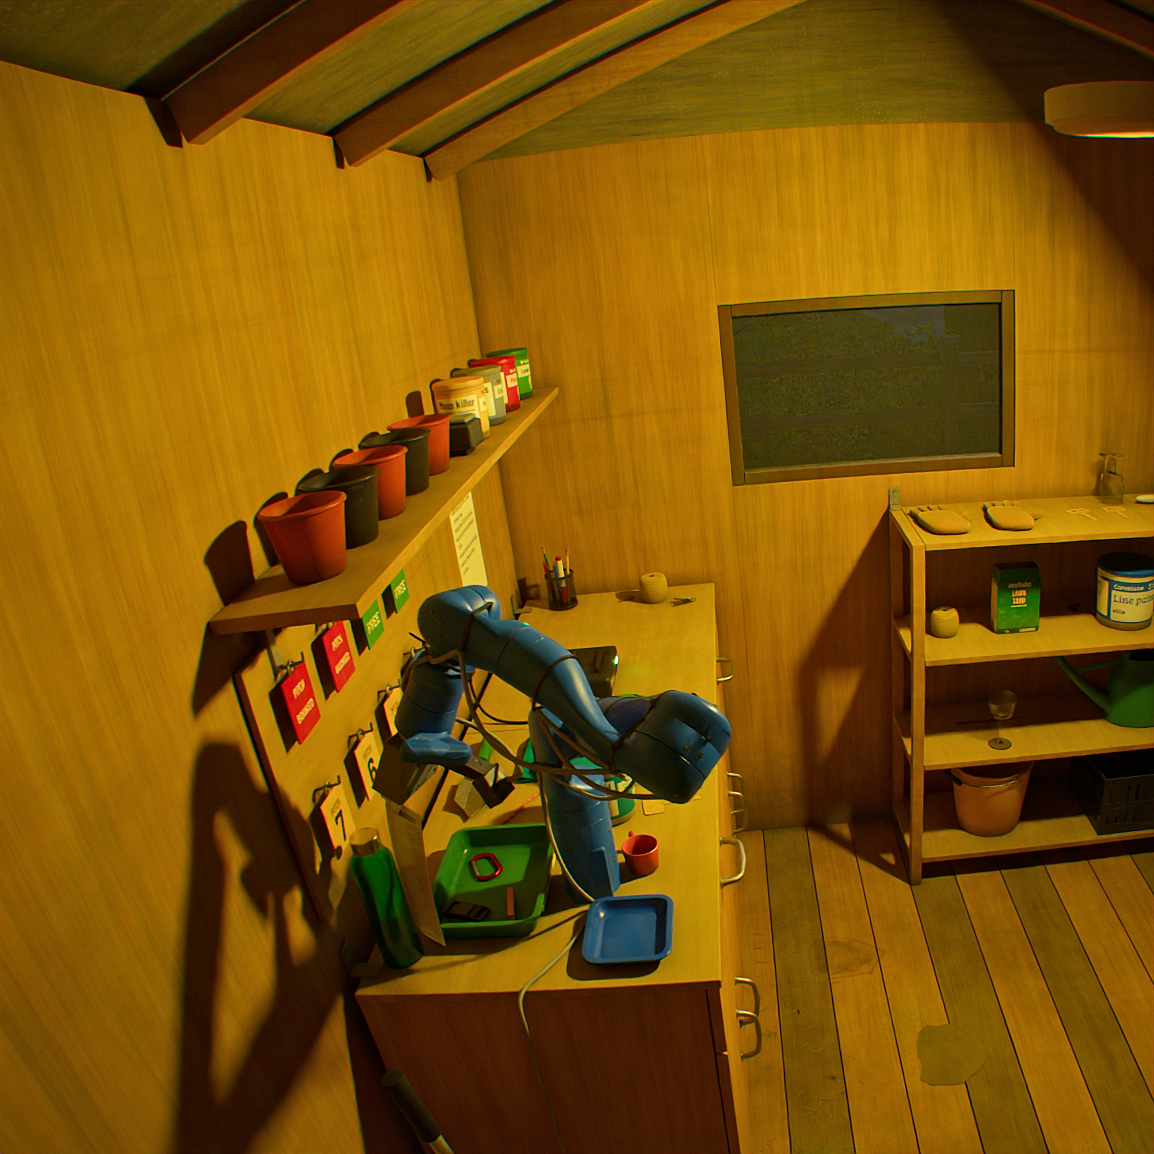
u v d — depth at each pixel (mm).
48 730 752
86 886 783
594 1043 1371
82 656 811
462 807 1749
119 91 842
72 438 800
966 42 2113
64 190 766
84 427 819
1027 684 2934
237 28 888
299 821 1231
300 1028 1178
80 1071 730
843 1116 2085
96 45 758
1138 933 2518
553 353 2463
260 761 1164
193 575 1028
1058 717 2803
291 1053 1141
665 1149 1490
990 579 2777
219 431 1096
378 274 1680
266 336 1225
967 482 2645
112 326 860
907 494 2659
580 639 2450
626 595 2709
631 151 2233
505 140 1945
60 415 780
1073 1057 2158
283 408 1281
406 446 1454
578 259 2354
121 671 875
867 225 2330
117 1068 784
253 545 1182
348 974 1356
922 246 2354
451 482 1558
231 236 1111
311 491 1201
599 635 2463
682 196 2289
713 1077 1409
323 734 1336
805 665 2889
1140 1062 2112
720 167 2258
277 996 1130
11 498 712
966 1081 2137
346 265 1520
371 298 1644
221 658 1084
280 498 1267
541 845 1631
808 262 2372
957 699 2952
